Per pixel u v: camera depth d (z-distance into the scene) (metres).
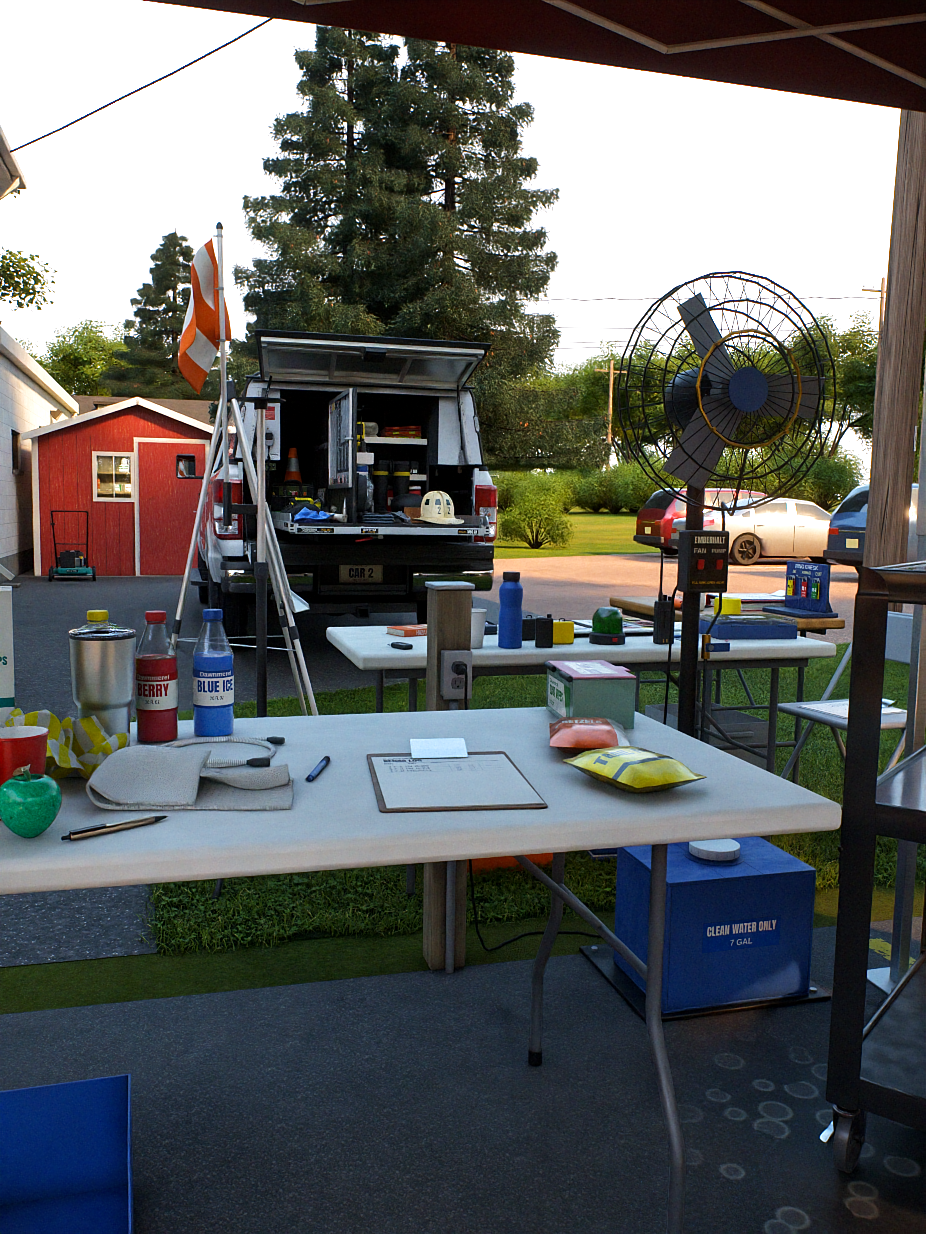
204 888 3.054
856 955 1.696
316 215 33.185
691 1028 2.280
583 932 2.778
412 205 29.661
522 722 1.956
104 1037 2.196
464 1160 1.803
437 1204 1.687
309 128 32.450
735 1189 1.736
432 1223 1.641
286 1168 1.772
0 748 1.274
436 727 1.898
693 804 1.426
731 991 2.362
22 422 16.289
